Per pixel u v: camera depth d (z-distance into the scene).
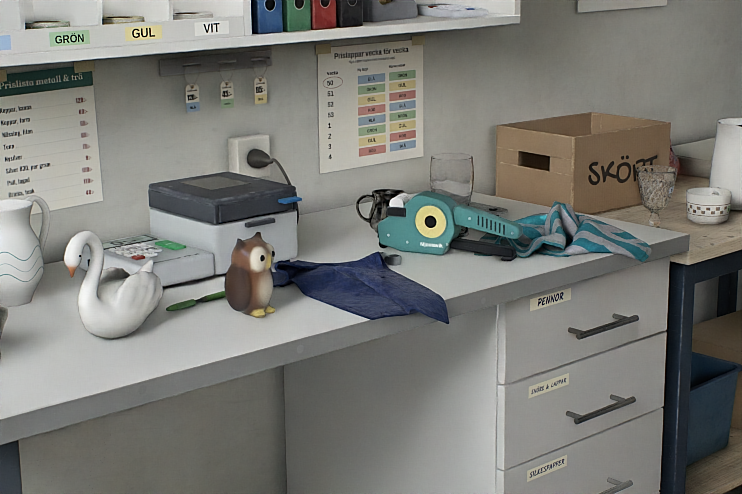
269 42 2.341
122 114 2.445
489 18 2.700
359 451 2.658
